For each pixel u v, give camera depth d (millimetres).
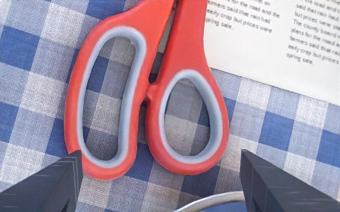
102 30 276
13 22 276
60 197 181
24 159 273
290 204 163
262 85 308
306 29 318
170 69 283
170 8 286
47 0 281
